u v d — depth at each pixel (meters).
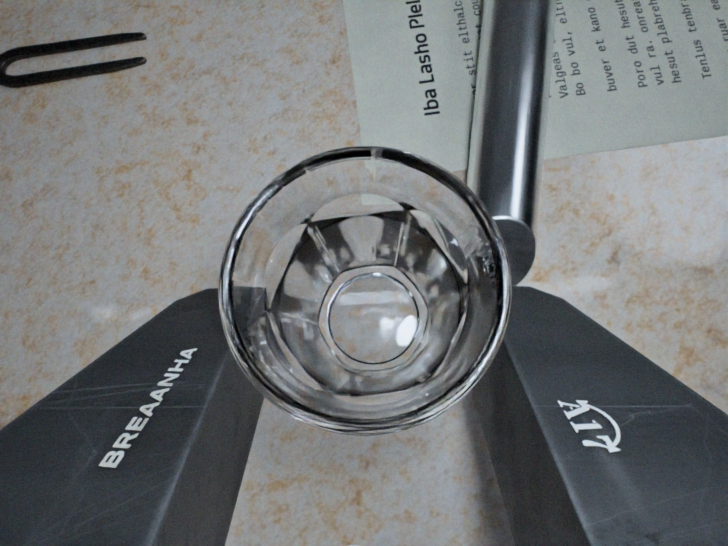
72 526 0.053
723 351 0.131
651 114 0.146
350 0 0.162
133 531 0.053
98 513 0.055
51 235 0.151
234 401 0.084
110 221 0.151
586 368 0.076
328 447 0.133
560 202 0.143
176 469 0.060
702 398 0.070
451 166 0.147
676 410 0.068
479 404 0.101
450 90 0.152
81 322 0.145
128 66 0.161
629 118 0.147
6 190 0.156
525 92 0.127
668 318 0.134
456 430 0.131
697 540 0.050
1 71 0.163
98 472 0.060
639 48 0.151
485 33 0.138
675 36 0.151
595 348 0.081
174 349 0.082
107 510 0.055
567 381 0.073
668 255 0.138
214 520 0.072
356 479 0.131
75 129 0.159
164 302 0.144
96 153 0.156
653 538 0.051
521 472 0.073
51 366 0.142
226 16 0.164
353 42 0.158
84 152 0.157
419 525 0.127
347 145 0.151
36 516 0.054
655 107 0.147
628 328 0.134
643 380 0.073
